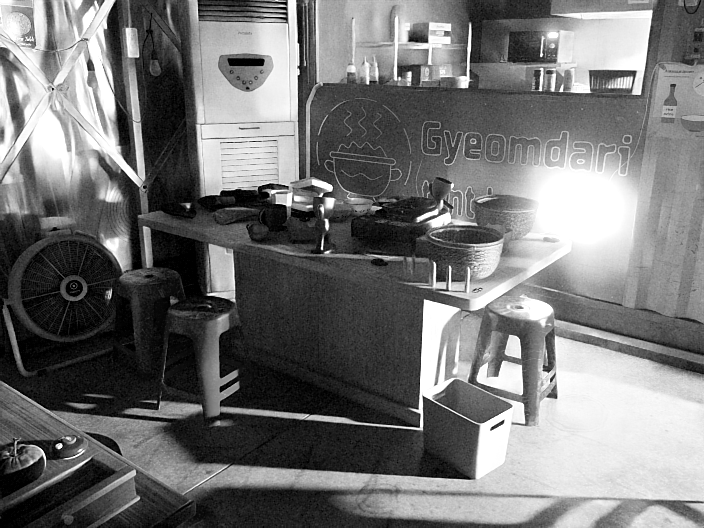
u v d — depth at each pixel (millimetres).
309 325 3049
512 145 3594
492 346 3099
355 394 2939
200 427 2742
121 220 4558
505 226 2709
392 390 2825
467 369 3268
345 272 2422
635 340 3413
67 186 4543
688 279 3202
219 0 3703
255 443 2632
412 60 5833
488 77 6786
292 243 2741
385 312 2745
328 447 2608
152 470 2456
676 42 2977
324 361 3044
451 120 3788
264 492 2337
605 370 3268
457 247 2204
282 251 2628
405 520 2200
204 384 2722
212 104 3655
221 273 3958
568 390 3069
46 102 3286
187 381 3129
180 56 6019
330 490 2350
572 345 3550
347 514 2227
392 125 4047
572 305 3613
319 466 2487
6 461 1167
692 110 2995
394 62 4879
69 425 1403
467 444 2387
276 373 3214
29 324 3109
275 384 3106
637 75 3229
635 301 3364
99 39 5014
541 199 3565
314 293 2978
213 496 2314
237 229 2956
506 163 3641
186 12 3530
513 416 2843
